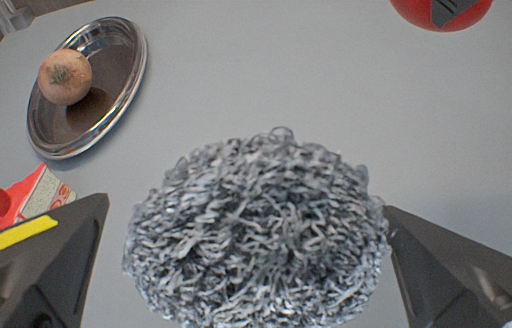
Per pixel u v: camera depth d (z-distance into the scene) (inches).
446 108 13.59
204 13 18.82
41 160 14.40
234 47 16.80
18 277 2.27
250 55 16.34
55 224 3.06
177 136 14.17
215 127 14.20
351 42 16.23
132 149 14.08
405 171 12.25
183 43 17.48
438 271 3.05
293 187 3.19
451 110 13.51
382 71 15.01
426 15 5.30
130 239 3.54
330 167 3.29
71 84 14.38
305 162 3.19
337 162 3.48
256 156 3.16
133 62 15.43
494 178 11.62
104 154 14.11
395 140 13.00
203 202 3.28
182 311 3.64
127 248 3.74
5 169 14.43
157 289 3.60
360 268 3.47
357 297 3.97
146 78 16.33
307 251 3.20
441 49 15.57
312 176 3.17
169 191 3.32
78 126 15.17
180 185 3.35
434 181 11.89
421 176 12.06
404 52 15.60
